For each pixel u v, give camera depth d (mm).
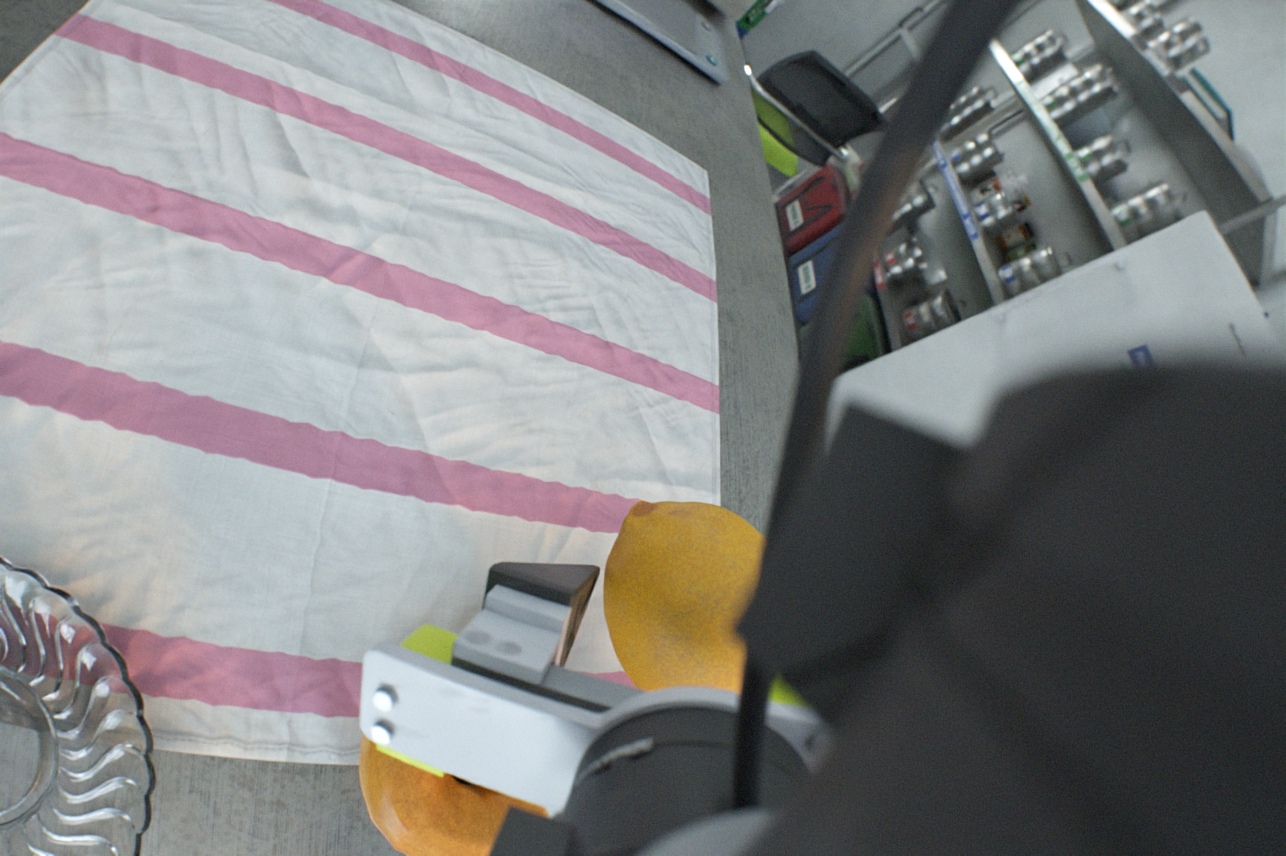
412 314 267
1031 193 1621
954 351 1188
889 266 1690
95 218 180
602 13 501
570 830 73
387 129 292
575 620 153
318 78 272
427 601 225
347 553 212
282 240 235
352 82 286
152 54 211
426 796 165
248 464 196
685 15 591
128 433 169
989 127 1771
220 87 233
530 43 407
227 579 179
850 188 1867
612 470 310
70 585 142
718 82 601
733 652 162
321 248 246
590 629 267
